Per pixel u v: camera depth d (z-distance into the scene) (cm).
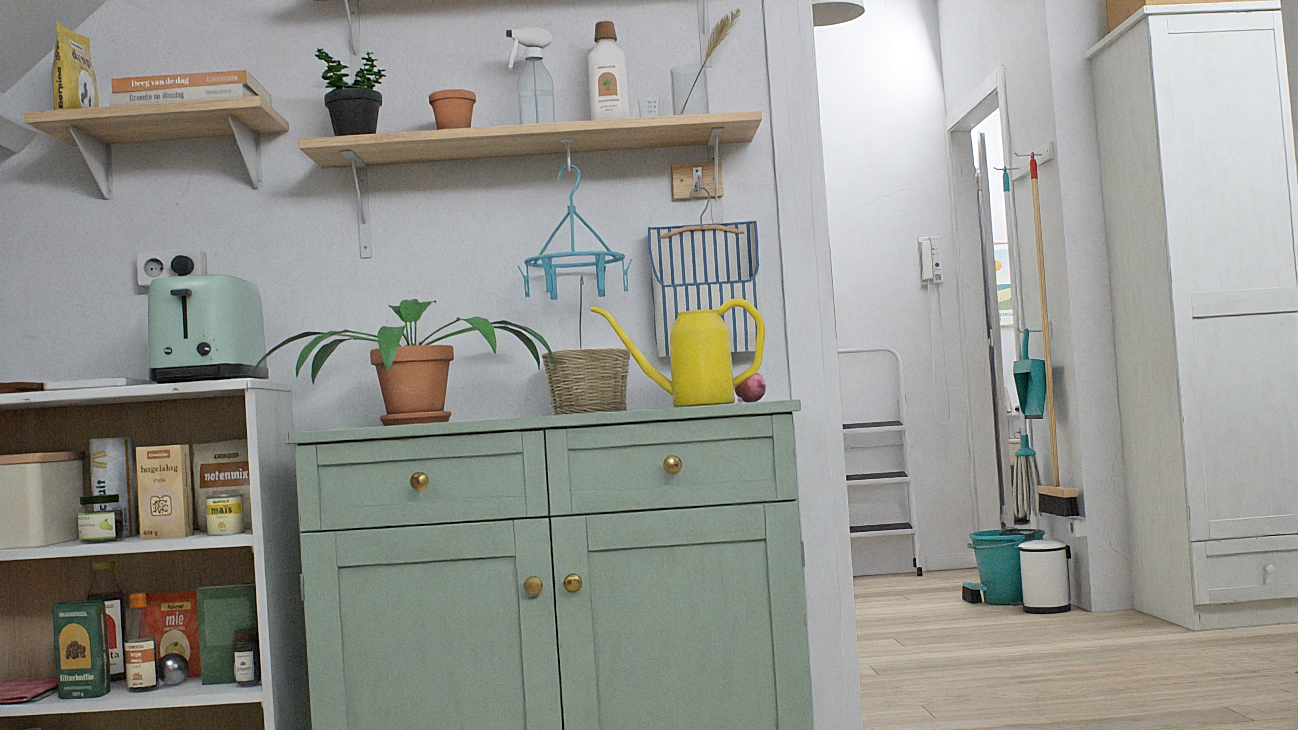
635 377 265.9
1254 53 427.2
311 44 267.0
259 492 236.0
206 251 264.9
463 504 228.4
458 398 265.0
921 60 629.9
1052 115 480.4
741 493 229.6
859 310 624.7
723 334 234.0
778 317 267.0
